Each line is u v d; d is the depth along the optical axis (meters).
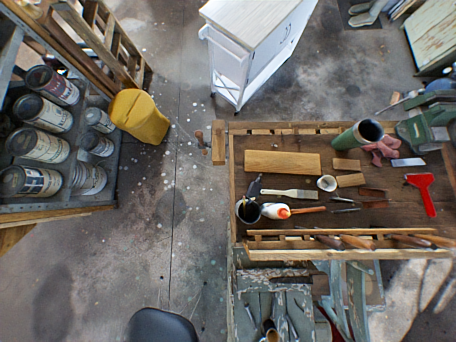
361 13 1.890
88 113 1.350
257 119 1.638
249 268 0.734
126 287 1.321
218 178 1.510
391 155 0.633
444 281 1.321
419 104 0.640
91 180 1.232
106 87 1.344
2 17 0.789
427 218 0.614
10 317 1.278
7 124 1.040
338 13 1.930
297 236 0.602
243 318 0.698
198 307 1.289
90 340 1.244
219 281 1.327
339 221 0.613
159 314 0.910
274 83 1.727
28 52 1.826
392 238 0.454
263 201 0.630
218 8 0.917
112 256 1.371
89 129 1.514
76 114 1.086
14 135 0.860
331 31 1.873
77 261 1.363
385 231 0.465
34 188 0.847
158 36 1.867
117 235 1.406
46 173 0.912
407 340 1.237
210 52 1.176
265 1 0.927
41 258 1.369
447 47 1.446
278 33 1.067
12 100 1.111
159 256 1.369
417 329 1.252
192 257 1.367
